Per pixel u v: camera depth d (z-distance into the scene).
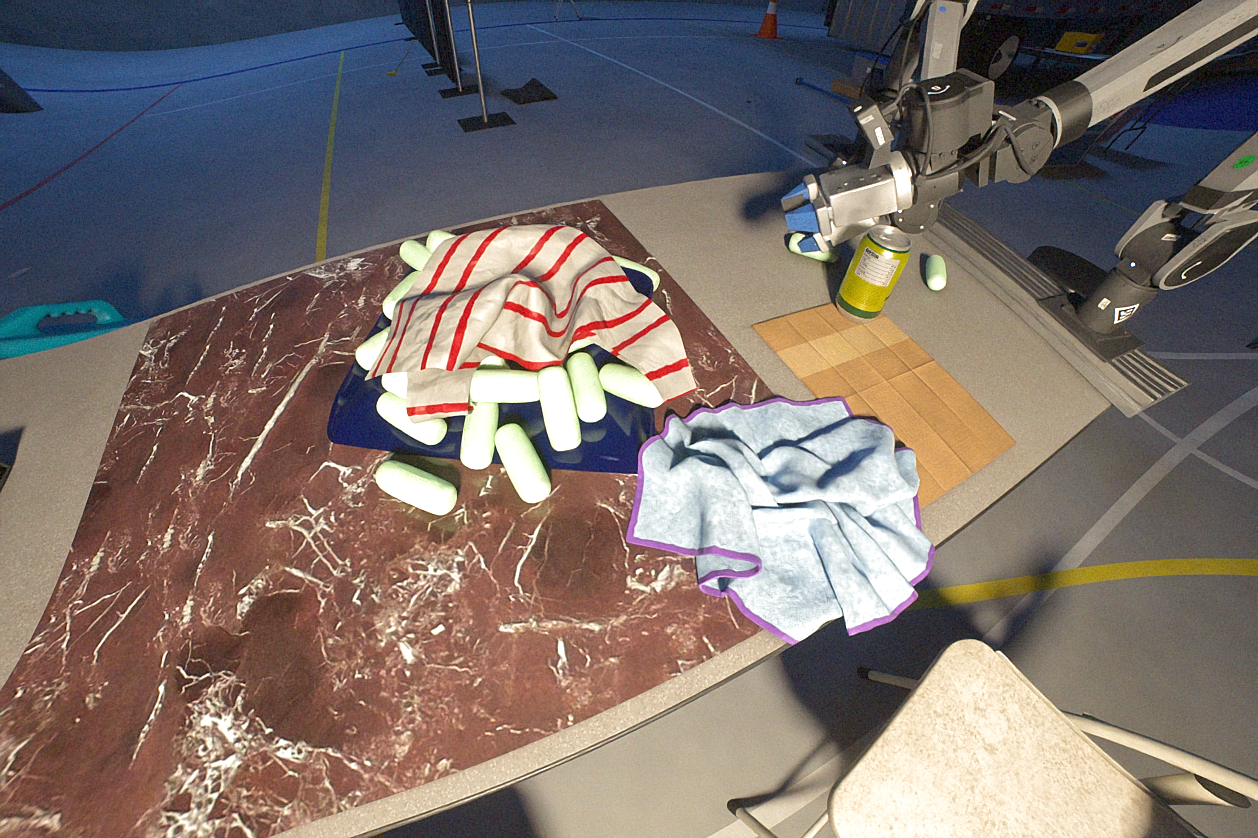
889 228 0.515
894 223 0.571
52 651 0.298
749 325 0.573
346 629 0.333
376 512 0.398
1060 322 0.553
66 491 0.394
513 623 0.344
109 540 0.361
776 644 0.338
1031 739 0.502
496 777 0.278
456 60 3.538
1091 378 0.532
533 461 0.402
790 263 0.669
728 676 0.325
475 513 0.401
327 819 0.251
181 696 0.286
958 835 0.443
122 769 0.255
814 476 0.403
